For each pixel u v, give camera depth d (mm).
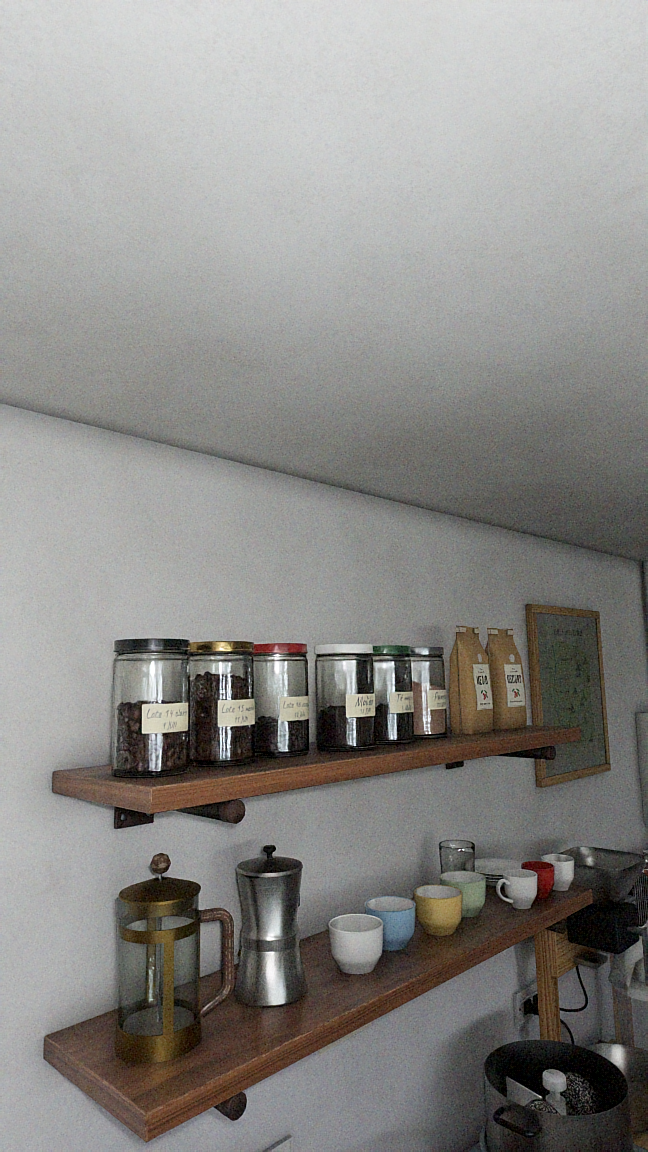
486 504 1566
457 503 1551
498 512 1647
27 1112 869
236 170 521
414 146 502
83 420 1012
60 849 933
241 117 472
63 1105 900
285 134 488
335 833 1287
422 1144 1355
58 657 961
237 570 1195
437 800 1507
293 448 1156
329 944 1174
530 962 1688
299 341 788
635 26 412
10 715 908
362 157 511
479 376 891
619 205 570
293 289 683
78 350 799
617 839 2086
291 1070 1157
